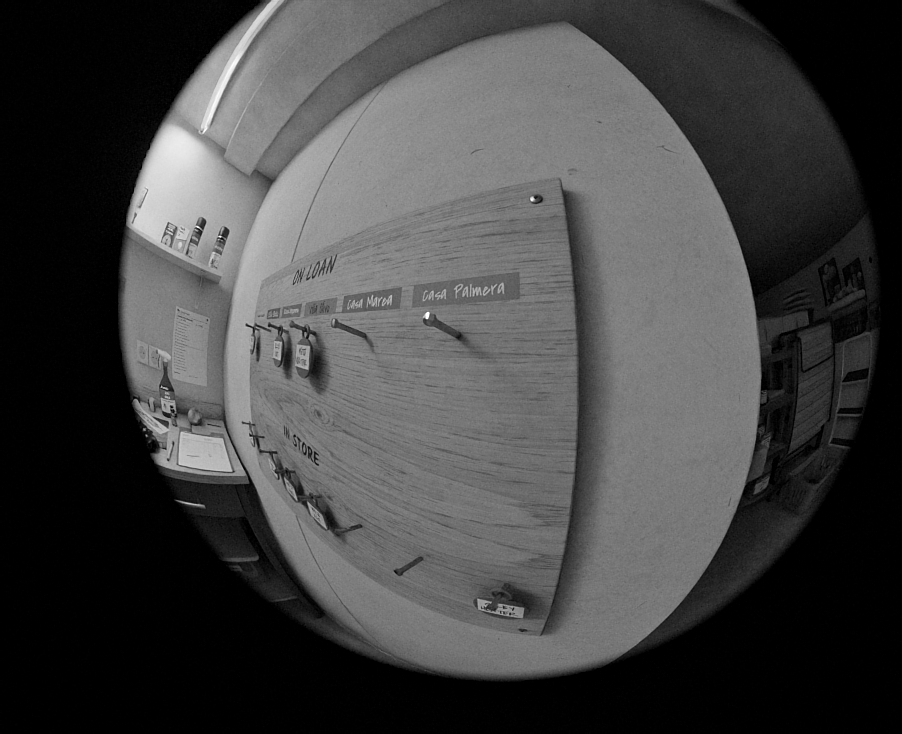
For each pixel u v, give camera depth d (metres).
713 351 0.098
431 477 0.120
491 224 0.151
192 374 0.315
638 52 0.337
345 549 0.119
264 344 0.250
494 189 0.159
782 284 1.808
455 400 0.129
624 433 0.106
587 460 0.108
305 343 0.175
